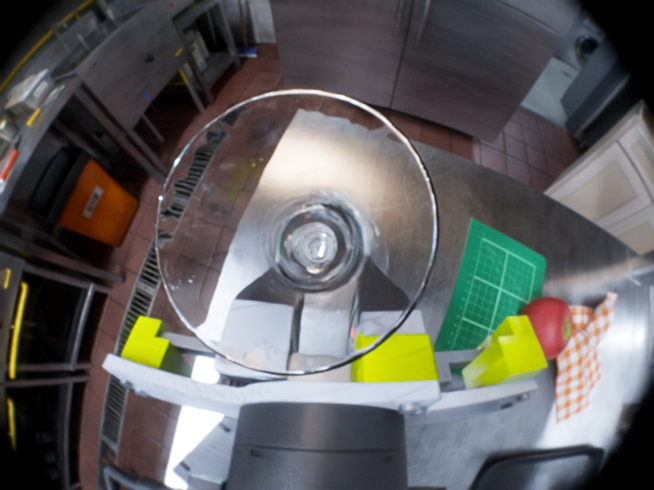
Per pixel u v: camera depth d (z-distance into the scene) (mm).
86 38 724
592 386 187
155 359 78
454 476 186
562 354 198
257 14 1464
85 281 953
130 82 812
